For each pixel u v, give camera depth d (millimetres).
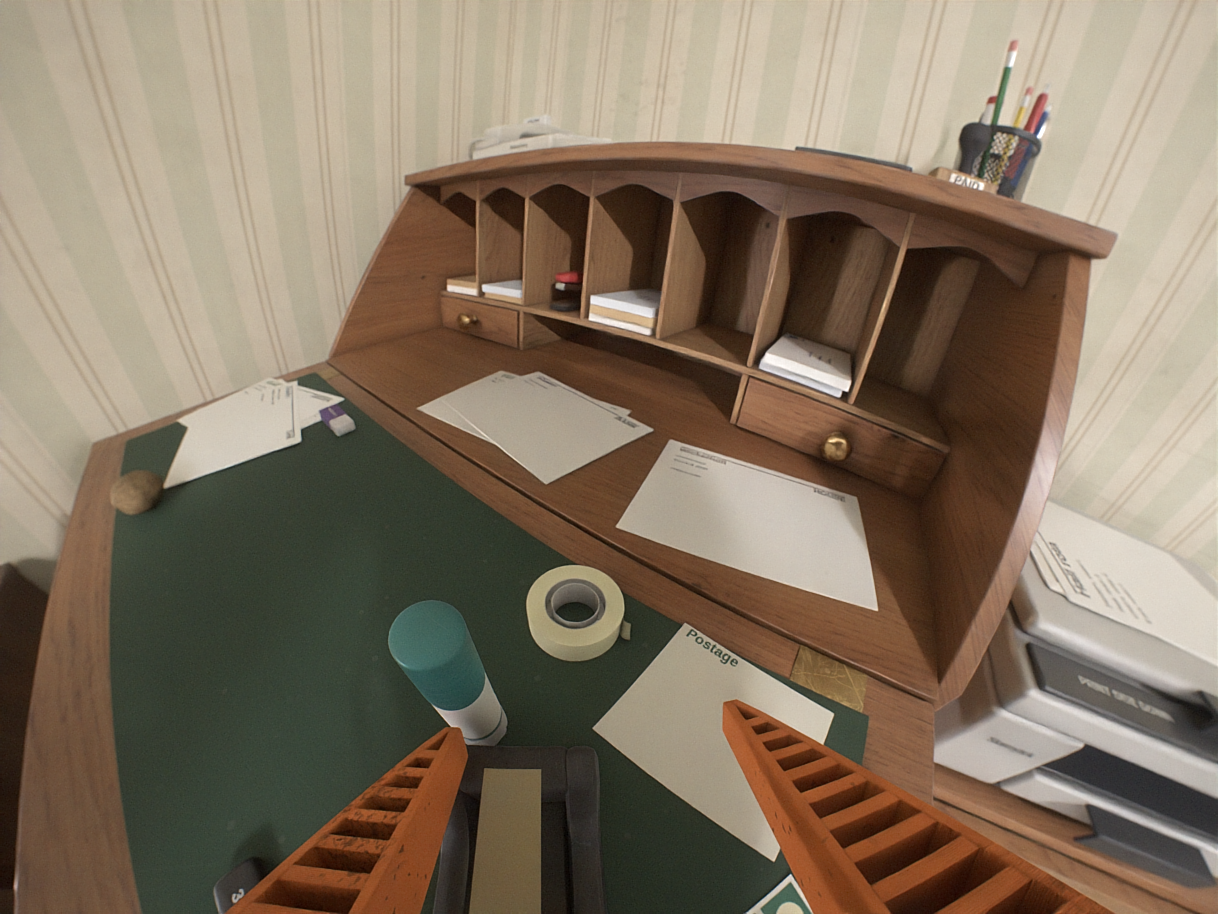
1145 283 241
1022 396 200
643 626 210
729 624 217
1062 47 195
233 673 131
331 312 532
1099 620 173
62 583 128
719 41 384
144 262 269
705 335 509
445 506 272
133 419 311
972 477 247
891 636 209
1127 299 260
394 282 558
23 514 216
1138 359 273
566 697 168
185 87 224
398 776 70
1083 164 235
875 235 399
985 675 200
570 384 491
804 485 352
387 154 480
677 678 182
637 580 240
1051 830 161
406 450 326
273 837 84
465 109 544
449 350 568
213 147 278
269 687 132
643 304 465
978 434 258
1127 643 154
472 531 255
